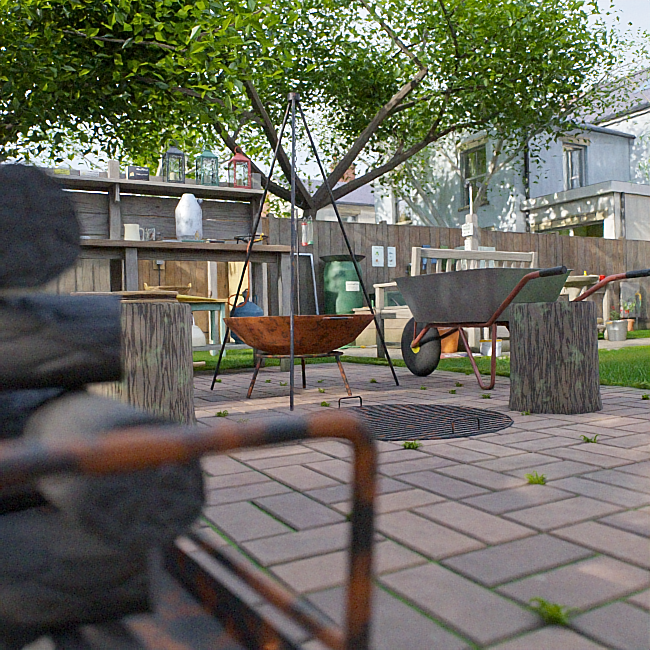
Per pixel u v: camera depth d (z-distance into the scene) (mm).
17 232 361
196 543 524
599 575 844
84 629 406
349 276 8589
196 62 7170
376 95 12713
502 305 2909
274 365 5133
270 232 8713
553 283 3137
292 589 834
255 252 4415
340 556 942
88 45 7196
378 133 12822
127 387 1887
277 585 423
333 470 1484
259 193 4773
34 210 368
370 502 327
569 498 1221
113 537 328
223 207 4830
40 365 418
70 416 384
